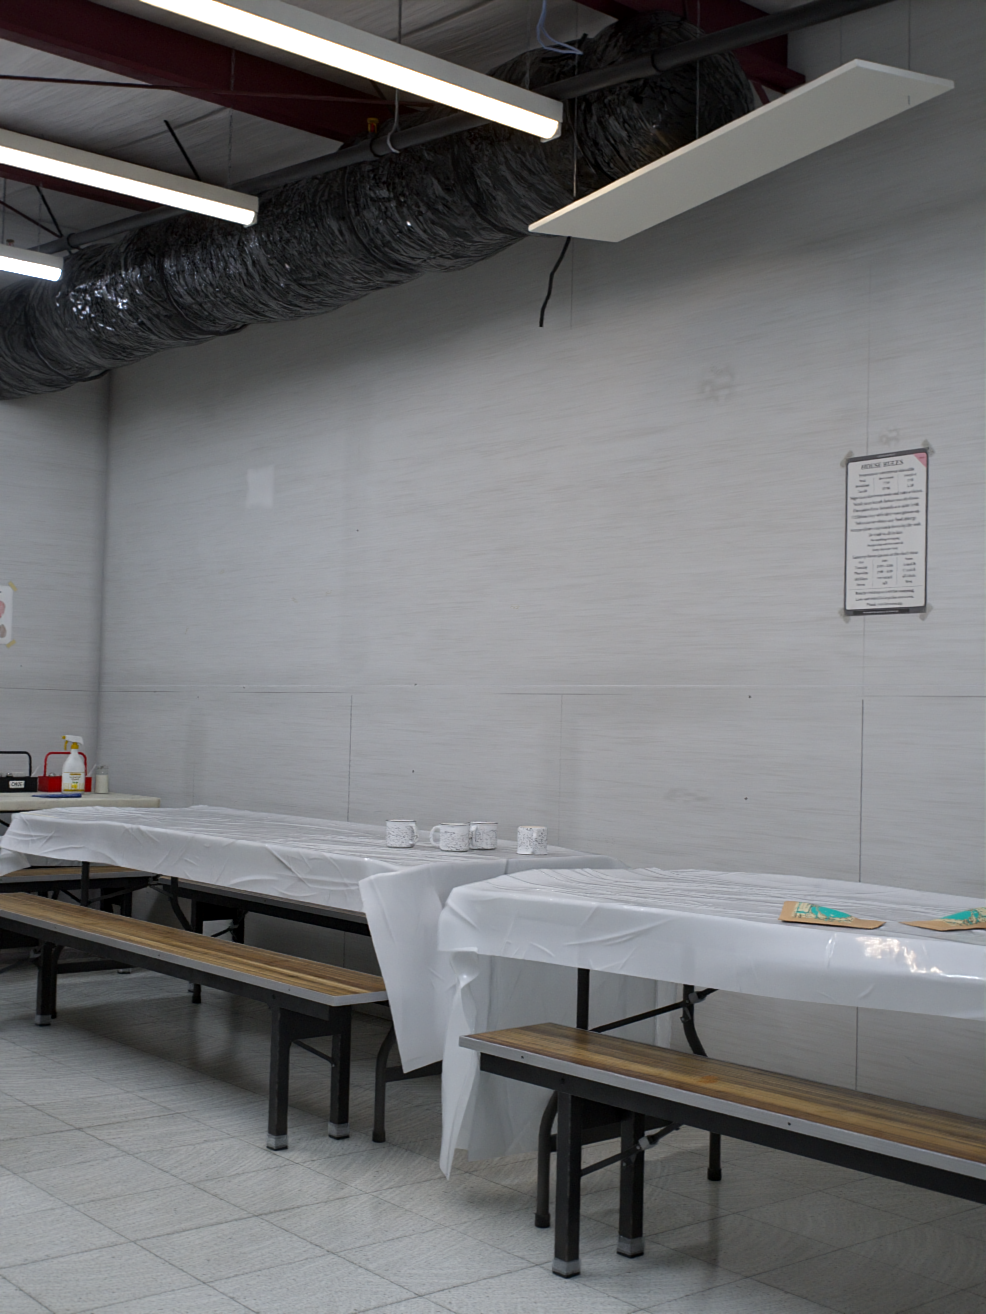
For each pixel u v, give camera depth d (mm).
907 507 4260
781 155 3822
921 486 4228
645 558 5011
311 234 5228
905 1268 3341
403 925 4032
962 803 4090
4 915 5389
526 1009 3845
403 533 6006
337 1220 3560
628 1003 4088
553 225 4258
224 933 6425
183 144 6246
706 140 3689
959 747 4104
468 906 3598
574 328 5316
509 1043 3393
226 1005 6146
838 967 2860
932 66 4262
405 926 4033
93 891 7860
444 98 3843
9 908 5454
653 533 4989
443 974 4065
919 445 4240
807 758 4482
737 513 4724
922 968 2740
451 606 5761
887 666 4287
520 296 5539
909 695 4229
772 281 4659
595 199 4060
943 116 4228
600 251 5234
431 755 5812
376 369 6190
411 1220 3574
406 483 6005
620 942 3280
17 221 7672
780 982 2960
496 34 4838
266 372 6819
